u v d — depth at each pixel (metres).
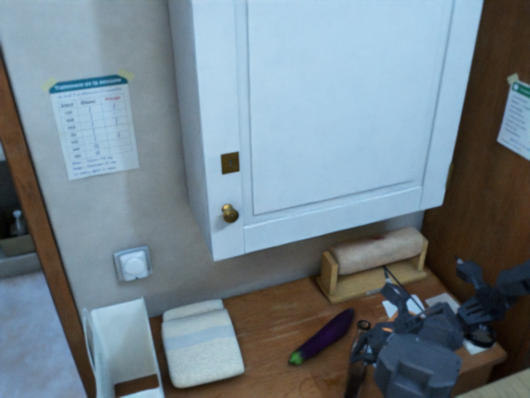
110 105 1.008
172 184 1.154
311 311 1.346
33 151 1.003
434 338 0.758
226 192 0.953
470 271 1.166
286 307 1.359
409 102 0.995
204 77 0.821
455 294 1.420
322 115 0.940
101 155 1.057
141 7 0.933
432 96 1.013
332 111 0.943
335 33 0.862
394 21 0.889
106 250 1.184
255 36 0.817
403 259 1.395
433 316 0.855
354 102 0.950
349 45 0.884
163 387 1.153
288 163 0.970
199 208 1.058
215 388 1.150
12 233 2.799
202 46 0.793
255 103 0.880
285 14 0.814
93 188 1.090
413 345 0.678
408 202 1.137
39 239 1.108
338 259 1.317
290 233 1.062
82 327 1.289
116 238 1.176
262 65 0.847
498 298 1.094
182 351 1.166
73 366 2.234
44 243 1.117
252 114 0.889
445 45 0.959
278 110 0.903
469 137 1.238
